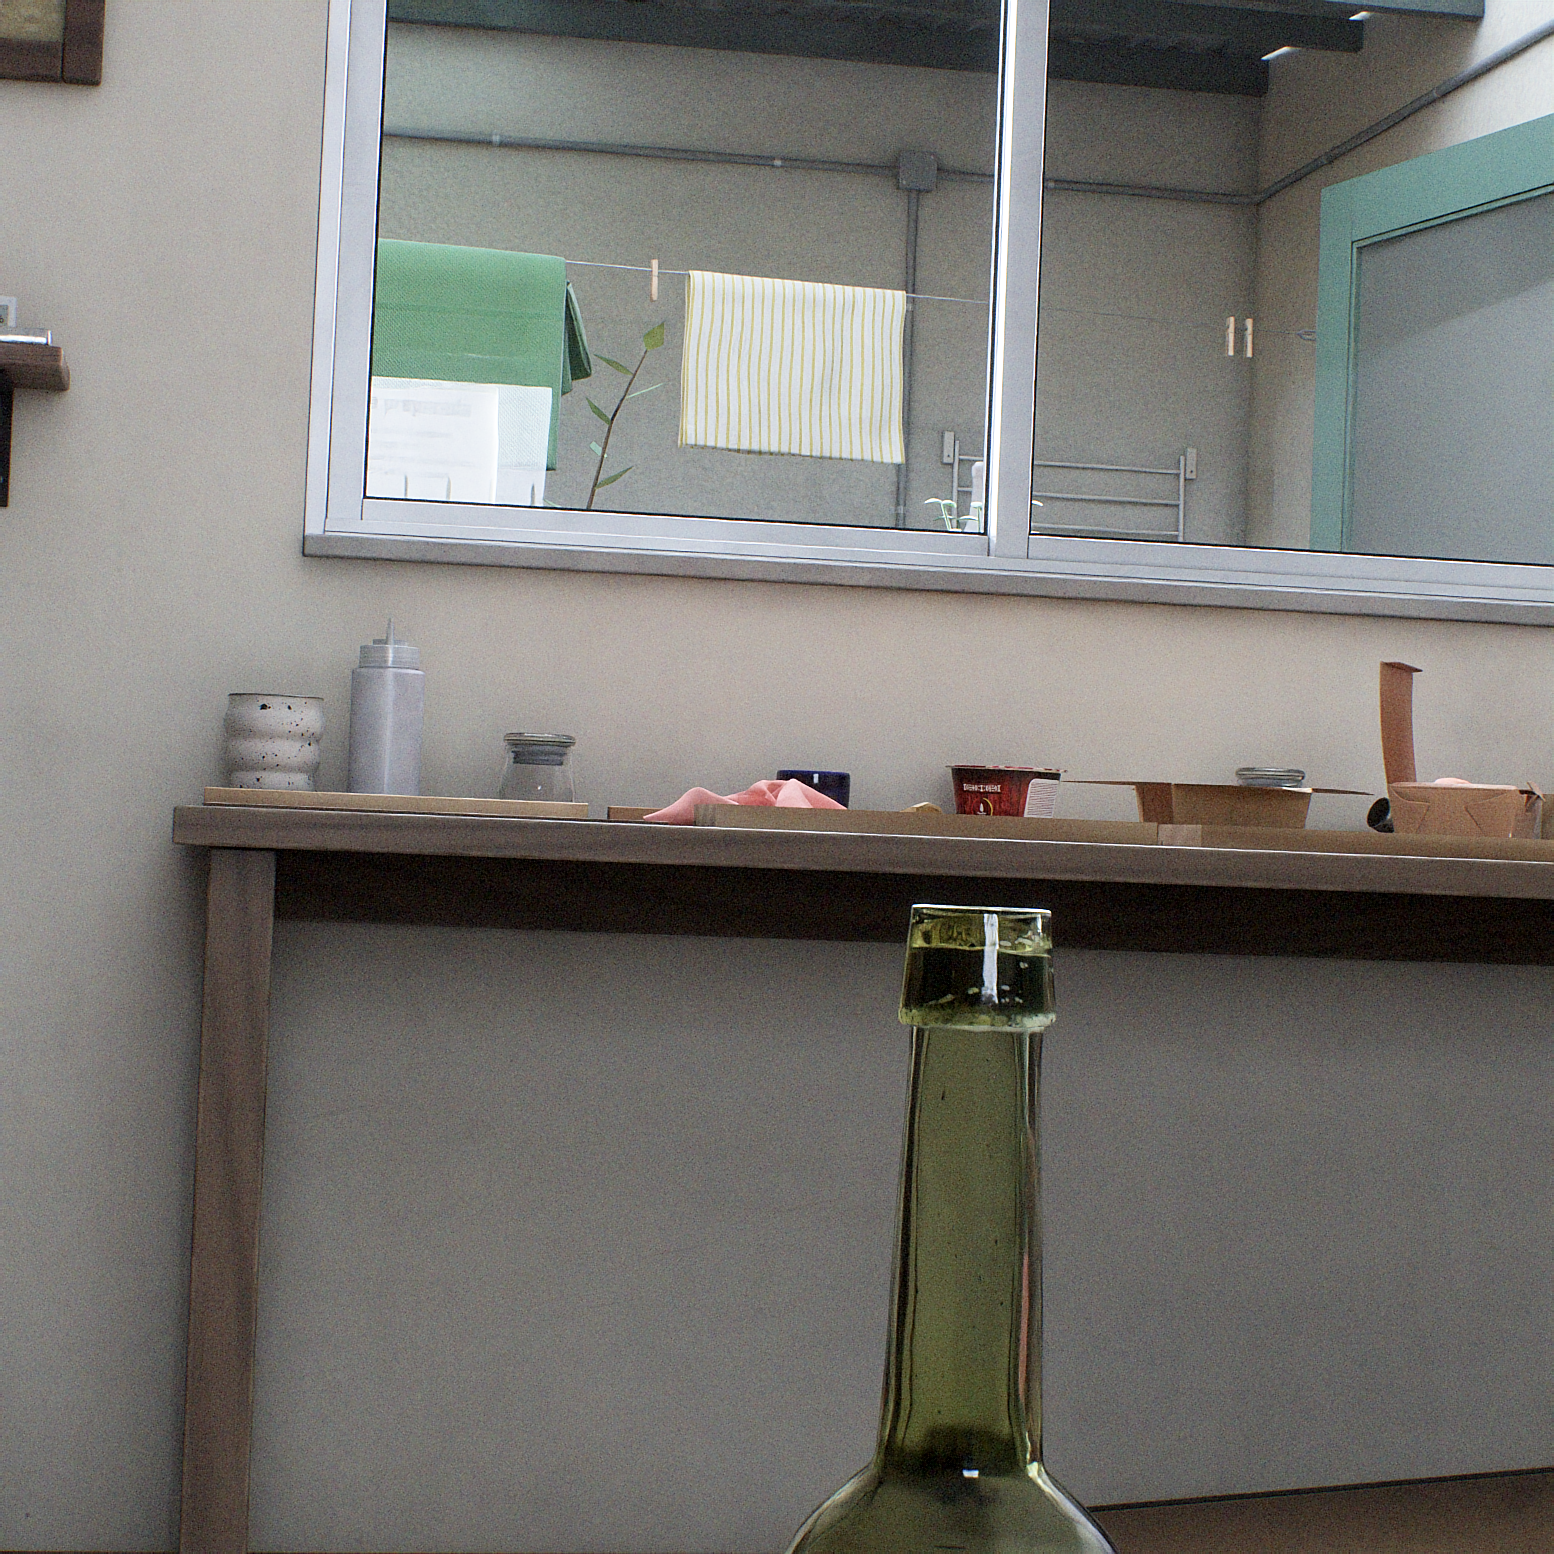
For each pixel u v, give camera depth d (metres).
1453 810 2.654
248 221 2.944
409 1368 2.954
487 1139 2.971
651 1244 2.997
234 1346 2.253
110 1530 2.903
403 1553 2.950
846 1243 3.031
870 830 2.367
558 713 2.989
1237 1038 3.104
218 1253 2.252
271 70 2.950
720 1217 3.009
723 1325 3.008
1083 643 3.082
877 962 3.040
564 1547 2.978
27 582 2.903
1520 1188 3.154
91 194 2.918
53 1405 2.895
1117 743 3.086
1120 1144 3.081
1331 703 3.127
